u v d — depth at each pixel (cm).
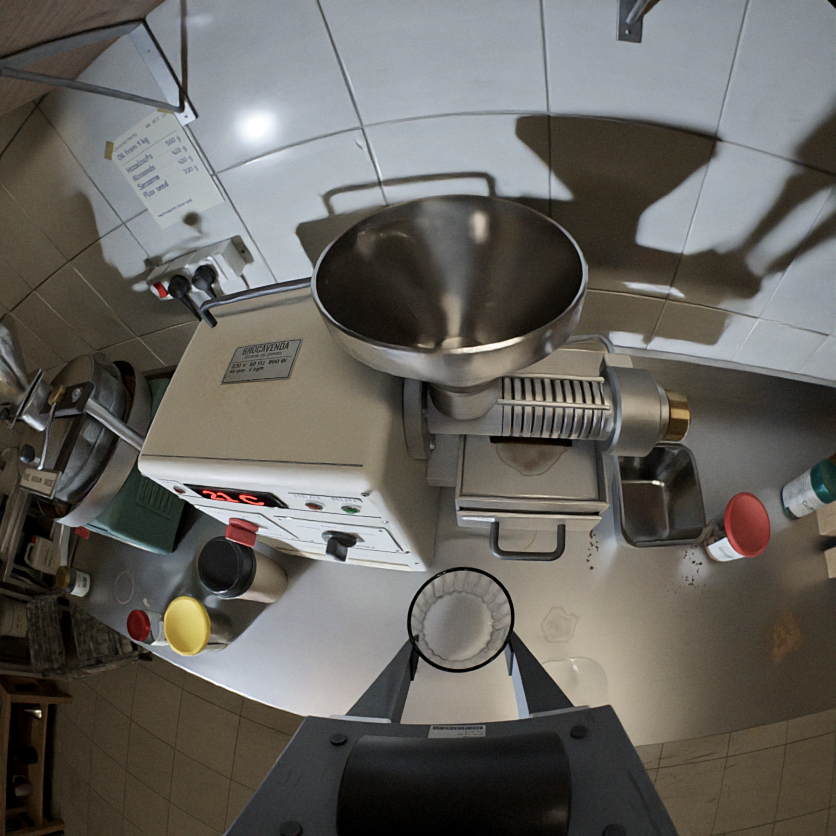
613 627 41.2
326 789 8.0
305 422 27.3
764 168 15.0
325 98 25.8
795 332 28.9
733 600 34.5
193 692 130.0
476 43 17.7
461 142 28.6
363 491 24.6
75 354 78.3
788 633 27.3
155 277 48.9
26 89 12.9
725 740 61.6
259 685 51.7
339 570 57.3
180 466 29.4
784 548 33.0
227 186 37.2
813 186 12.5
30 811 92.2
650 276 35.7
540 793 5.6
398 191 36.4
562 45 15.3
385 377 27.3
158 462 30.5
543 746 6.9
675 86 13.9
